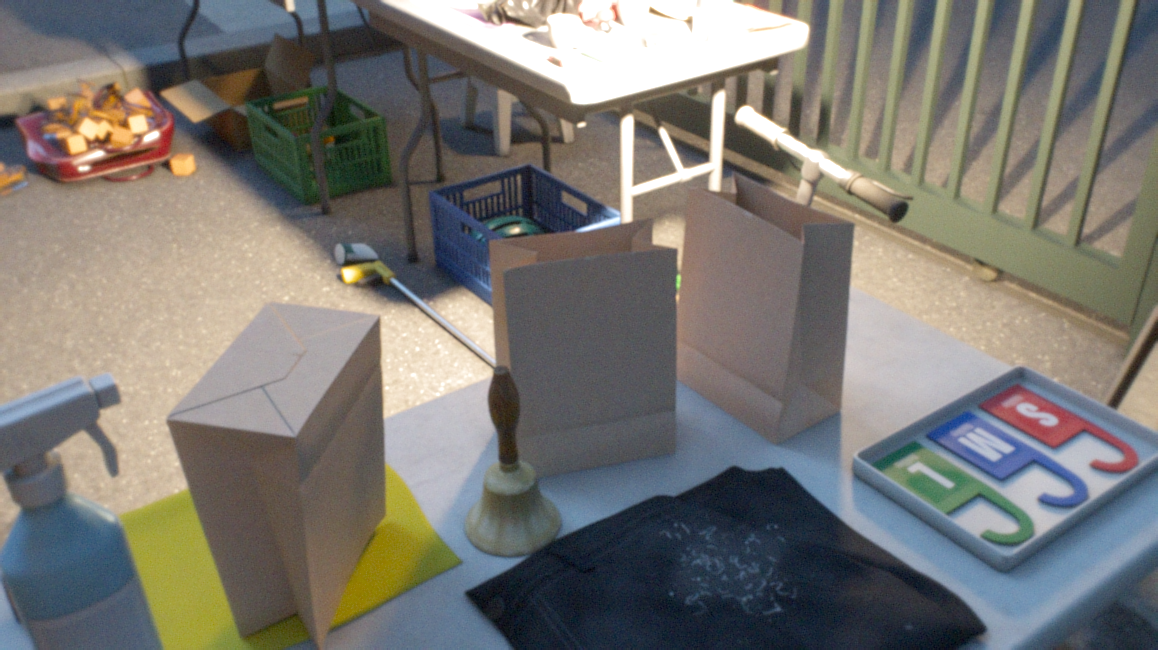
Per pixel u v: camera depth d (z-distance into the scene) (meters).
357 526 0.862
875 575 0.816
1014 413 1.032
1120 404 1.660
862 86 2.922
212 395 0.720
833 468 0.976
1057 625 0.821
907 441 1.002
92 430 0.655
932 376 1.101
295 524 0.734
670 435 0.987
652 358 0.948
